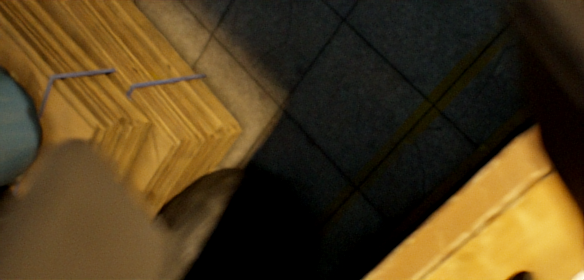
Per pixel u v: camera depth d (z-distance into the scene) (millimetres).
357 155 1347
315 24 1334
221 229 1272
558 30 64
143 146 1371
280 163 1482
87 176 88
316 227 1461
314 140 1406
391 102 1268
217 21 1497
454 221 266
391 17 1225
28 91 1282
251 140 1520
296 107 1415
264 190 1413
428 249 277
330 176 1403
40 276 72
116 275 88
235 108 1527
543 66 68
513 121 1128
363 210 1371
